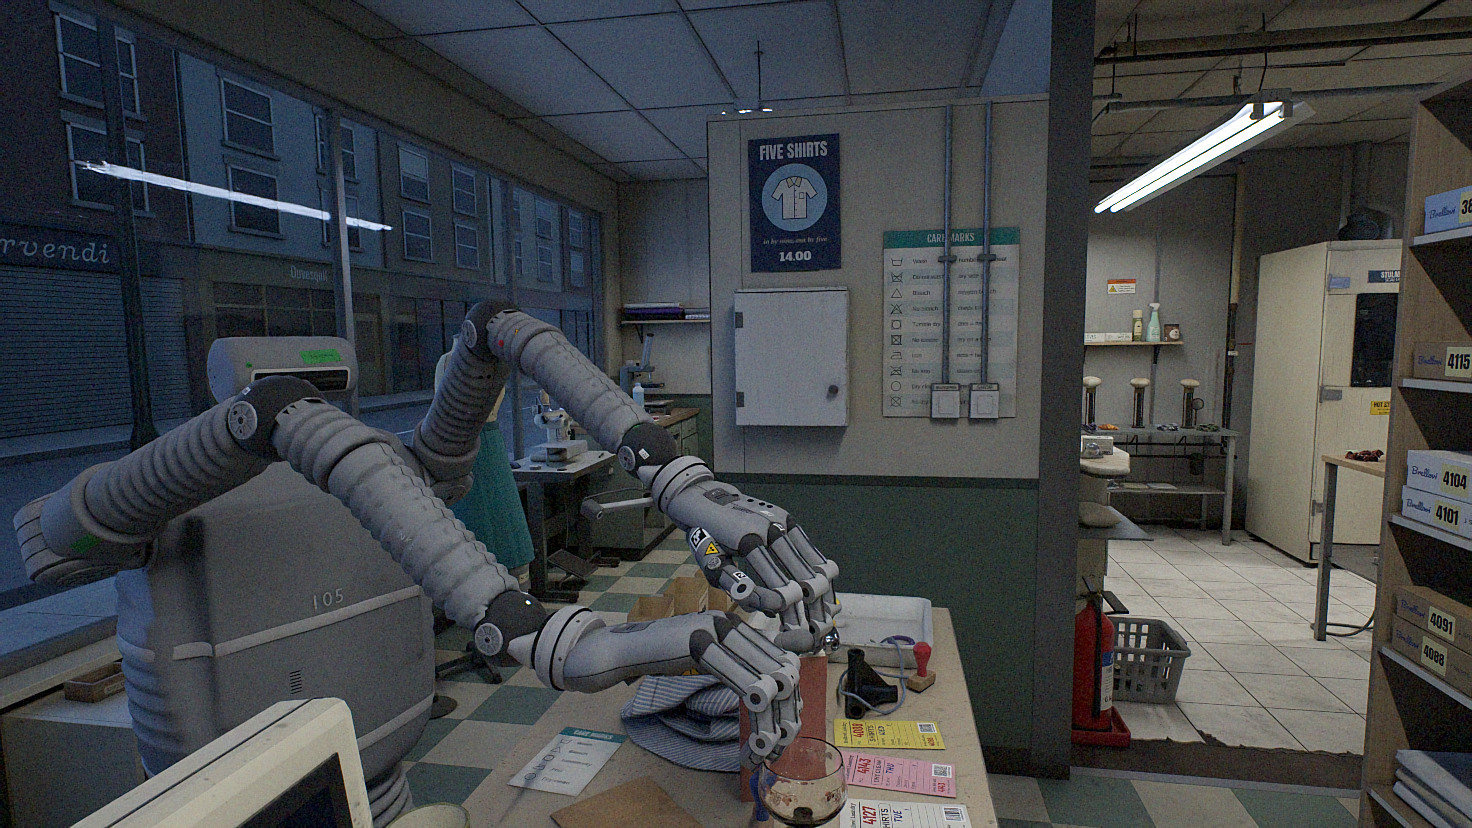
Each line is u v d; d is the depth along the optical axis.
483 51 3.460
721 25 3.210
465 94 4.052
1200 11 3.111
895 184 2.436
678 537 5.706
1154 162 4.202
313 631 1.277
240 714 1.194
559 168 5.264
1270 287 5.223
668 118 4.540
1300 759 2.650
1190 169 3.970
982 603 2.528
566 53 3.506
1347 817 2.324
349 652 1.322
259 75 2.790
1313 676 3.278
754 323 2.416
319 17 3.035
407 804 1.465
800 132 2.472
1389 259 4.474
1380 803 1.708
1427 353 1.579
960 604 2.541
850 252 2.484
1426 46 3.475
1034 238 2.379
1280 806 2.382
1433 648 1.554
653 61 3.605
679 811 0.904
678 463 1.009
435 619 3.841
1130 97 4.223
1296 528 4.873
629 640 0.763
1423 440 1.665
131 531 1.041
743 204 2.529
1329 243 4.556
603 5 3.000
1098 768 2.605
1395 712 1.732
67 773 1.892
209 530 1.149
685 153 5.422
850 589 2.602
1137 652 3.004
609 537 5.118
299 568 1.260
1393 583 1.705
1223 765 2.613
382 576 1.381
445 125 3.904
